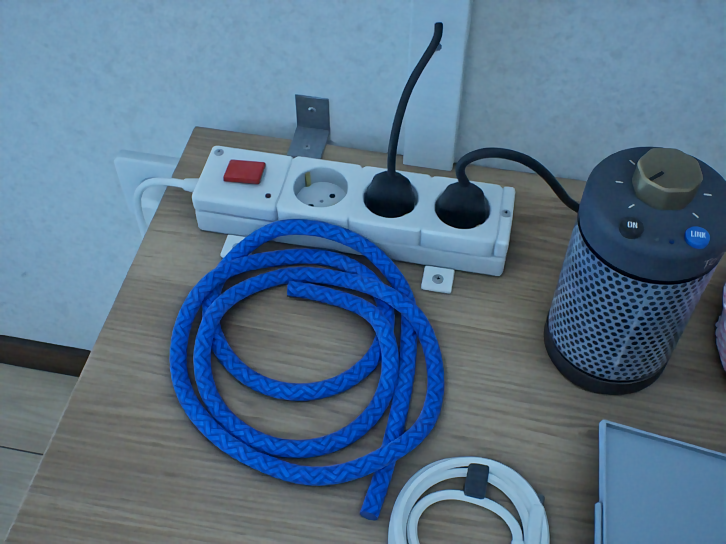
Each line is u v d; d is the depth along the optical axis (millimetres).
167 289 633
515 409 573
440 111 658
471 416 570
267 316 618
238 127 753
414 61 626
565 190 691
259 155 660
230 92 723
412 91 648
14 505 1058
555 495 536
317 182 665
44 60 737
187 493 538
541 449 555
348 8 634
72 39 712
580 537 520
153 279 639
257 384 573
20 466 1089
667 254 461
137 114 765
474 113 688
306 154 714
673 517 504
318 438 549
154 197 801
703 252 463
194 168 707
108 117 776
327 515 529
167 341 606
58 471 547
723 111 639
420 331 590
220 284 624
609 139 681
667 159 479
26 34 717
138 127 778
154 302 626
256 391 581
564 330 558
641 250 464
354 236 622
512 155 584
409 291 618
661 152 483
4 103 789
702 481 523
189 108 747
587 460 550
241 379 577
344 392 581
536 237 662
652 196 474
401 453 533
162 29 685
